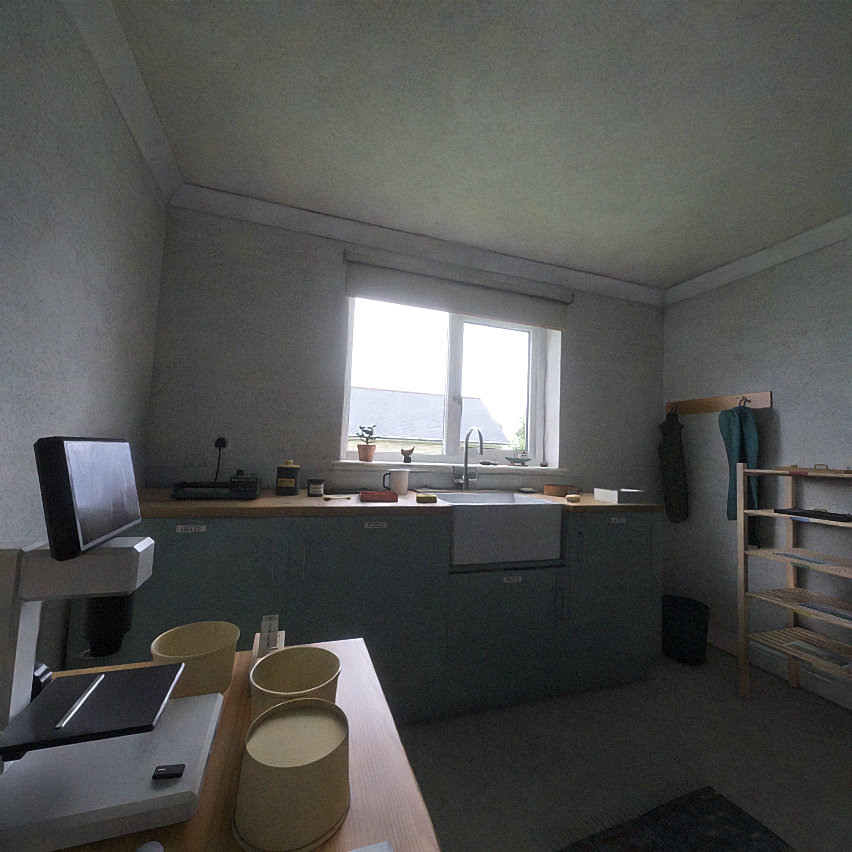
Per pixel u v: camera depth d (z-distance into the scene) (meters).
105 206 1.346
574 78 1.290
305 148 1.643
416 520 1.618
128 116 1.436
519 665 1.740
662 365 2.928
